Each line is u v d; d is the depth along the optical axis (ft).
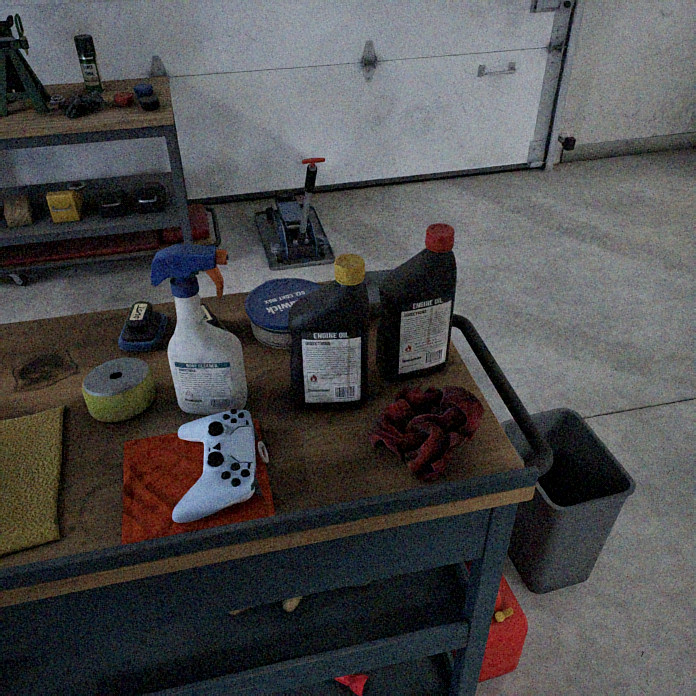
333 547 3.001
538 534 5.240
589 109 11.722
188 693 3.452
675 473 6.663
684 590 5.698
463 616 3.801
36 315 8.729
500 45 10.524
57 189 9.575
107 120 8.008
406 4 9.850
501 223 10.520
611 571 5.834
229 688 3.516
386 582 4.022
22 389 3.478
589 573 5.677
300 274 9.442
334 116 10.595
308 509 2.772
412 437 3.082
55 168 10.119
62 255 9.107
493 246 9.992
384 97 10.595
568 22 10.732
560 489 6.015
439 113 10.957
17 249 9.209
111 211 8.889
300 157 10.868
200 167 10.598
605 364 7.926
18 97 8.059
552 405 7.402
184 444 3.171
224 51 9.675
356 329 3.041
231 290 9.146
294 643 3.740
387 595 3.958
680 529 6.162
